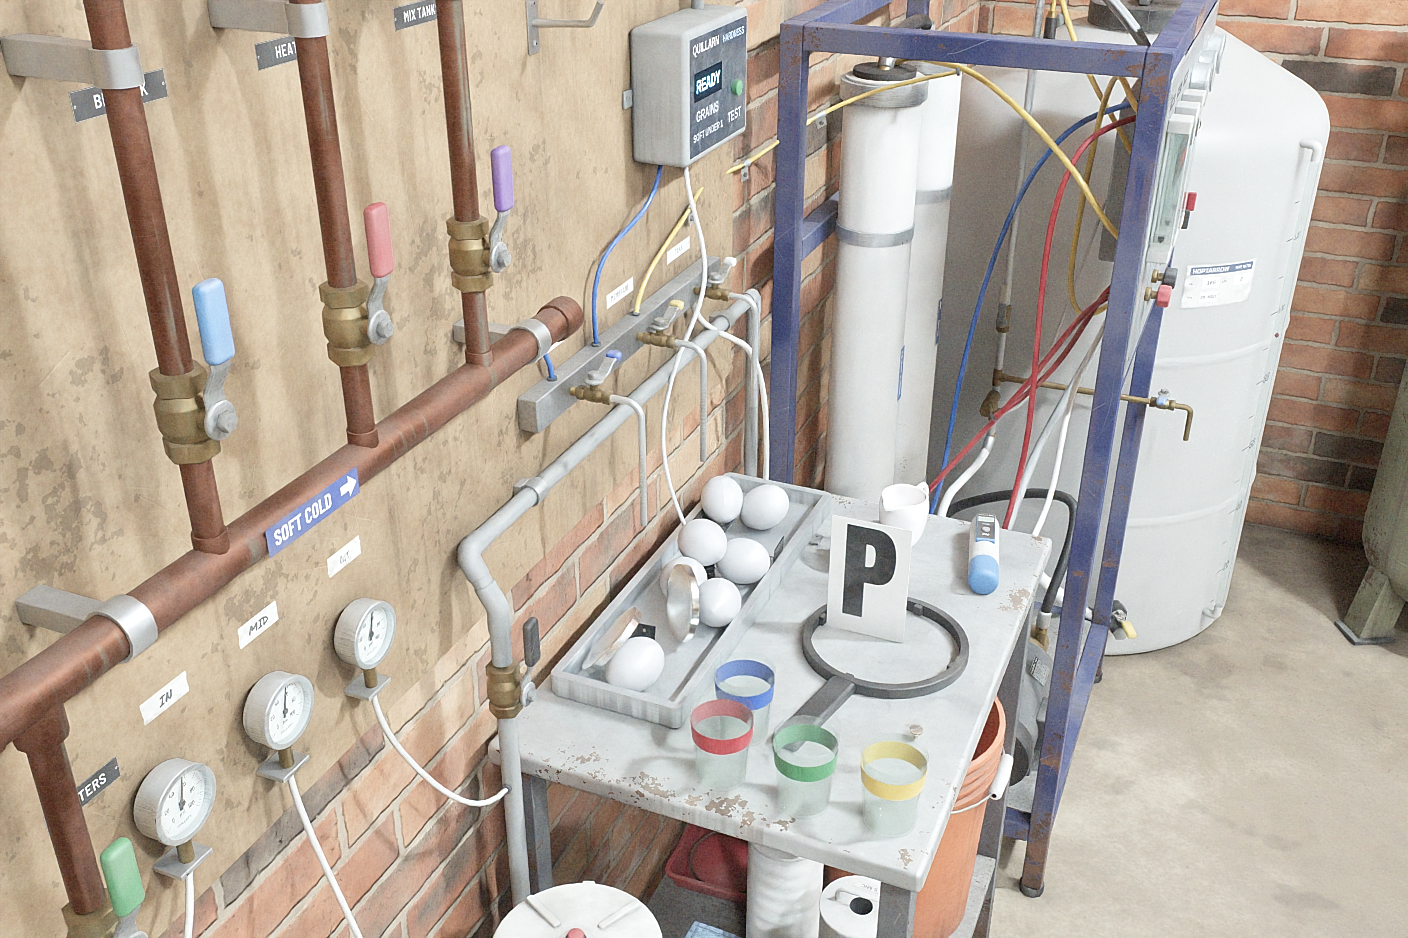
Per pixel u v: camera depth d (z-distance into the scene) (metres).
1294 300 3.364
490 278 1.221
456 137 1.153
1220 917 2.427
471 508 1.459
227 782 1.162
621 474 1.812
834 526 1.723
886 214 2.160
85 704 0.994
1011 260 2.681
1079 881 2.502
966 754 1.569
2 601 0.907
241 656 1.147
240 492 1.107
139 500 1.005
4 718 0.806
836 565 1.747
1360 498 3.511
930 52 1.887
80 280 0.917
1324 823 2.641
